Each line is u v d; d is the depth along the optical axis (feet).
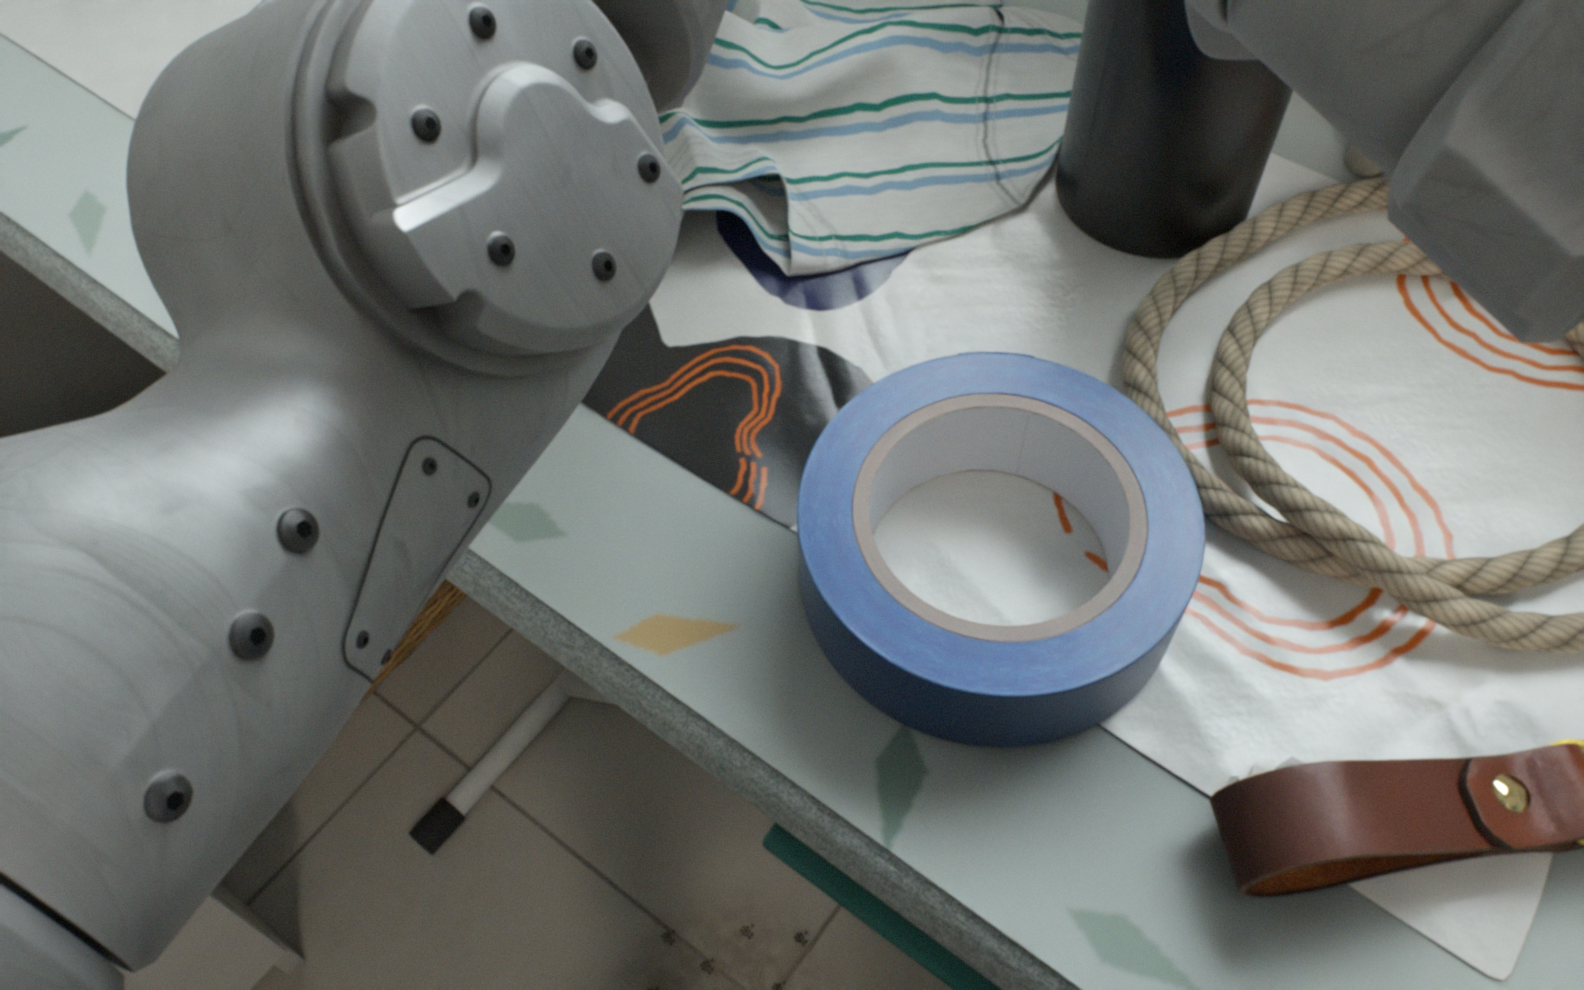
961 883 1.206
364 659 0.602
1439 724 1.269
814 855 1.435
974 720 1.224
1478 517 1.392
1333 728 1.270
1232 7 0.493
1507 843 1.141
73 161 1.779
